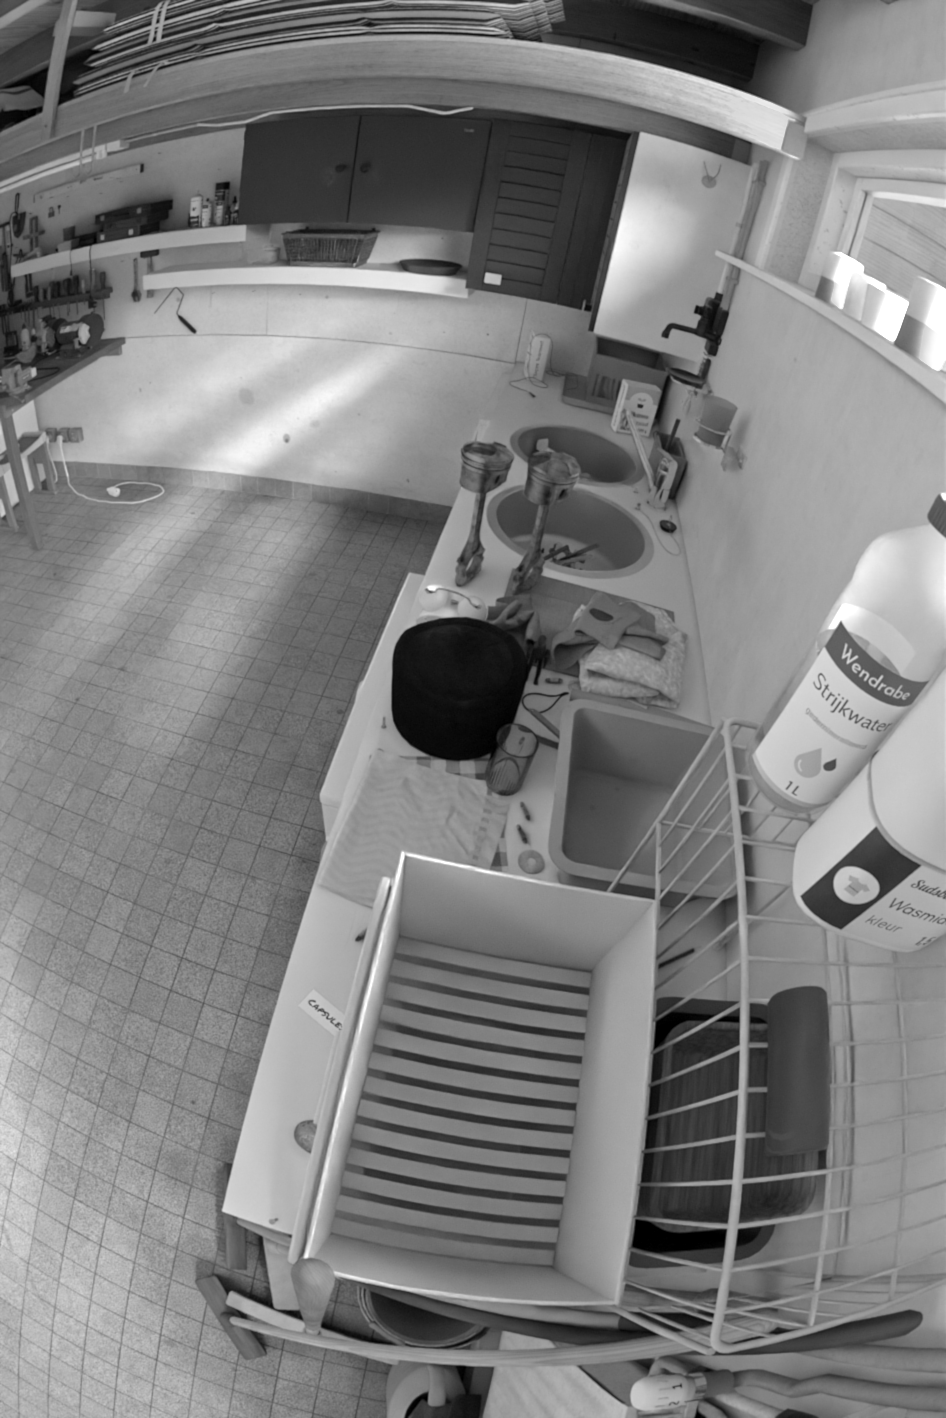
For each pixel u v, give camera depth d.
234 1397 0.615
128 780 1.810
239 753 1.964
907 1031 0.387
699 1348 0.175
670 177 1.213
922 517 0.524
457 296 2.000
